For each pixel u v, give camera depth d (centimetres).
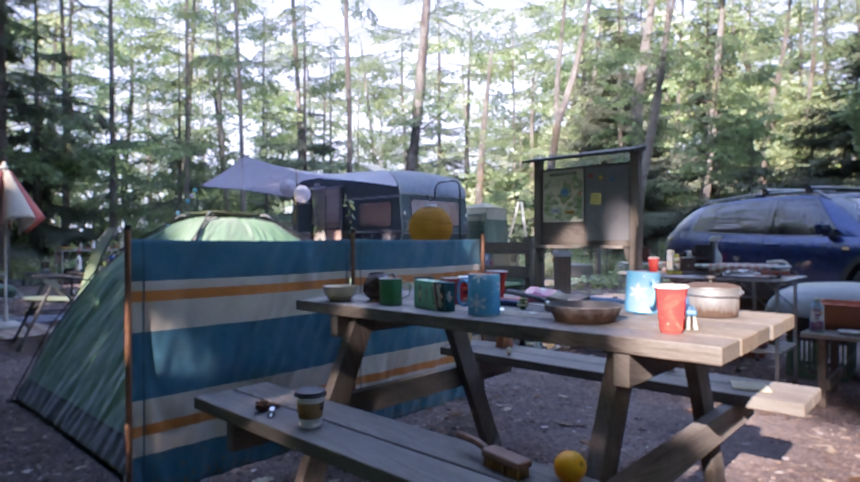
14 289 808.0
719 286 161.7
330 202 1269.3
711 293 161.5
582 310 149.0
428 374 239.6
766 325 148.0
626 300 175.9
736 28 2631.2
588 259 1593.0
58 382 320.4
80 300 346.2
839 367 362.9
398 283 198.7
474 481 122.6
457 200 1257.7
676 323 135.0
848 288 390.7
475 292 169.0
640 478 137.0
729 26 2541.7
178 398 210.8
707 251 401.6
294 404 181.2
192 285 214.6
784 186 1151.1
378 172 1143.7
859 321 335.5
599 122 2057.6
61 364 326.1
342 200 1244.4
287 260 245.5
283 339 243.6
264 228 346.5
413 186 1163.6
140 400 201.1
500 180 3111.2
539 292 207.6
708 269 406.3
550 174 500.7
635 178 448.4
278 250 243.3
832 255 667.9
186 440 213.5
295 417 167.8
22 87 1484.8
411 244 299.4
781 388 198.5
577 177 483.4
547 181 502.8
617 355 134.3
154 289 203.8
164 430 207.5
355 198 1223.6
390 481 127.2
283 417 167.8
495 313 169.2
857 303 359.5
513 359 251.5
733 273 401.6
